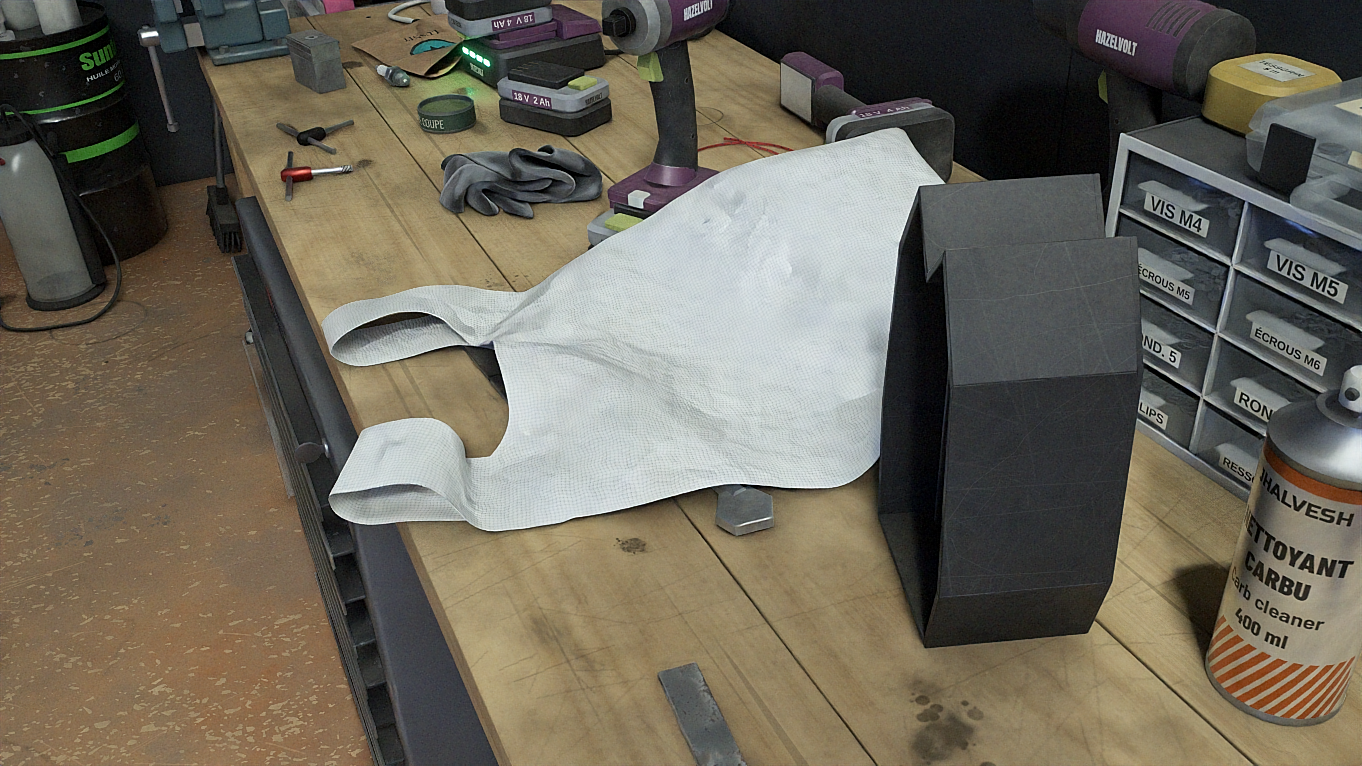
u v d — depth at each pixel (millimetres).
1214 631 620
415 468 737
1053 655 644
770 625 674
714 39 1596
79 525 2331
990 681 630
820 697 624
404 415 862
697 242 926
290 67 1559
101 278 3135
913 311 662
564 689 636
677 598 691
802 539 732
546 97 1301
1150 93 860
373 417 861
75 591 2171
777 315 886
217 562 2224
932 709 614
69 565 2232
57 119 3062
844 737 602
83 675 1994
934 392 702
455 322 930
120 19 3486
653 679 639
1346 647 570
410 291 961
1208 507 743
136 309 3073
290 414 1239
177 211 3587
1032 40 1113
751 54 1536
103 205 3219
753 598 690
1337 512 529
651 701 626
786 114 1349
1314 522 536
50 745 1870
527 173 1127
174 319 3021
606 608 686
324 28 1707
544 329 909
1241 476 746
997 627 640
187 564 2223
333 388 1168
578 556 725
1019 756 589
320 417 1130
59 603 2145
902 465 726
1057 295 555
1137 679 628
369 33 1678
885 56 1338
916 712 614
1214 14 789
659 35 926
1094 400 565
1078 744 593
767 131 1307
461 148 1297
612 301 920
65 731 1893
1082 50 882
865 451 777
